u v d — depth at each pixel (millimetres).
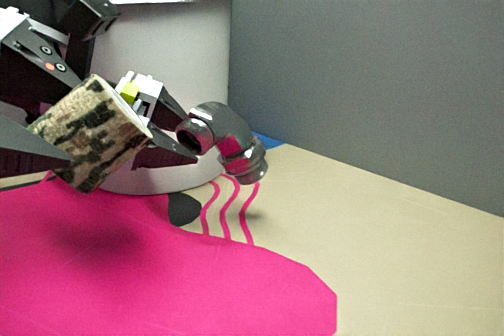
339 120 772
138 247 559
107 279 502
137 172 673
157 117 551
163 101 546
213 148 715
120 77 615
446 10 591
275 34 837
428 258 522
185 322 436
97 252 552
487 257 520
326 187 701
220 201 667
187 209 647
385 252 535
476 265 507
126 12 580
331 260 523
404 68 657
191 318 441
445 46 604
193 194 691
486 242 549
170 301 465
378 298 460
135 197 687
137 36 593
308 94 811
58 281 501
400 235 568
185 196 685
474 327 420
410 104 663
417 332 416
